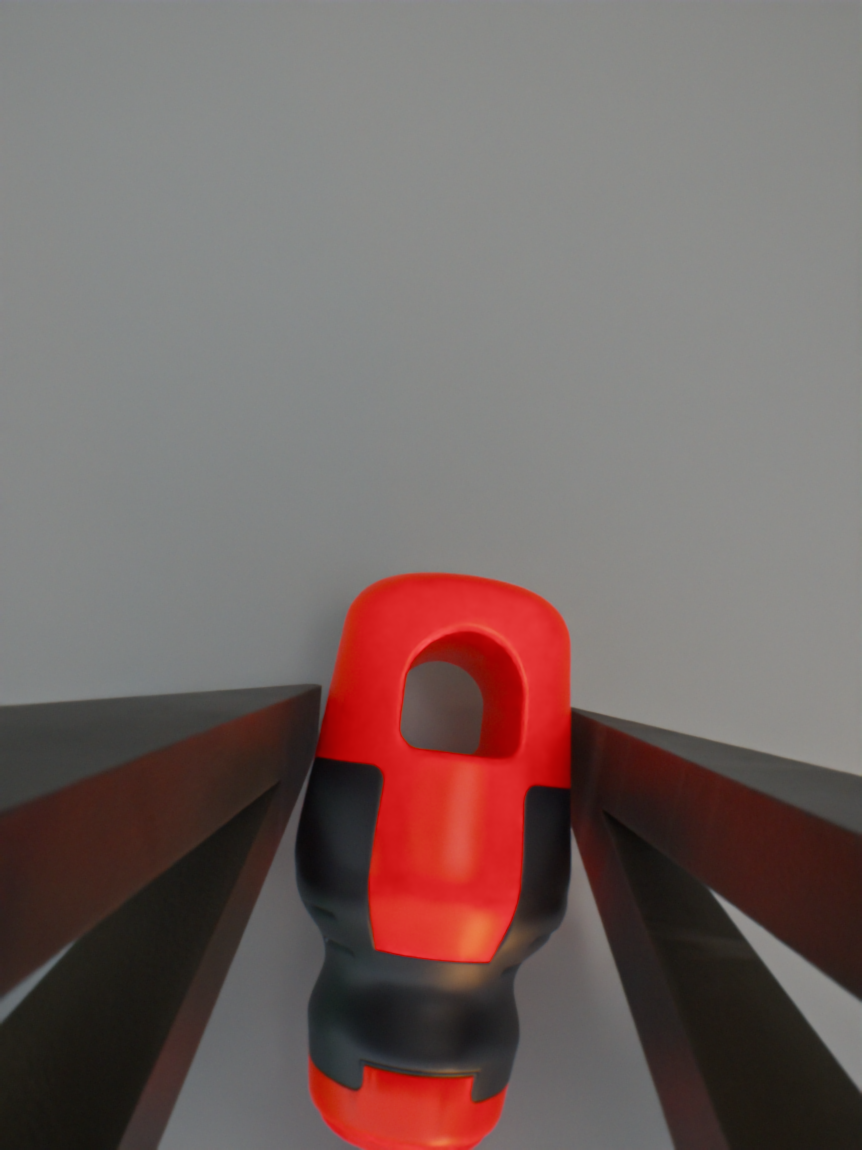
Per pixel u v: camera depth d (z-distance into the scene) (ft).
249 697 0.262
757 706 0.381
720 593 0.400
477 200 0.475
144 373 0.413
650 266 0.470
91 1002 0.200
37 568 0.371
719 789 0.198
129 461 0.394
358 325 0.436
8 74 0.474
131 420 0.402
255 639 0.369
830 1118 0.192
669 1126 0.214
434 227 0.465
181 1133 0.300
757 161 0.508
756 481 0.425
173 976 0.208
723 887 0.193
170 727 0.189
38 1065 0.186
